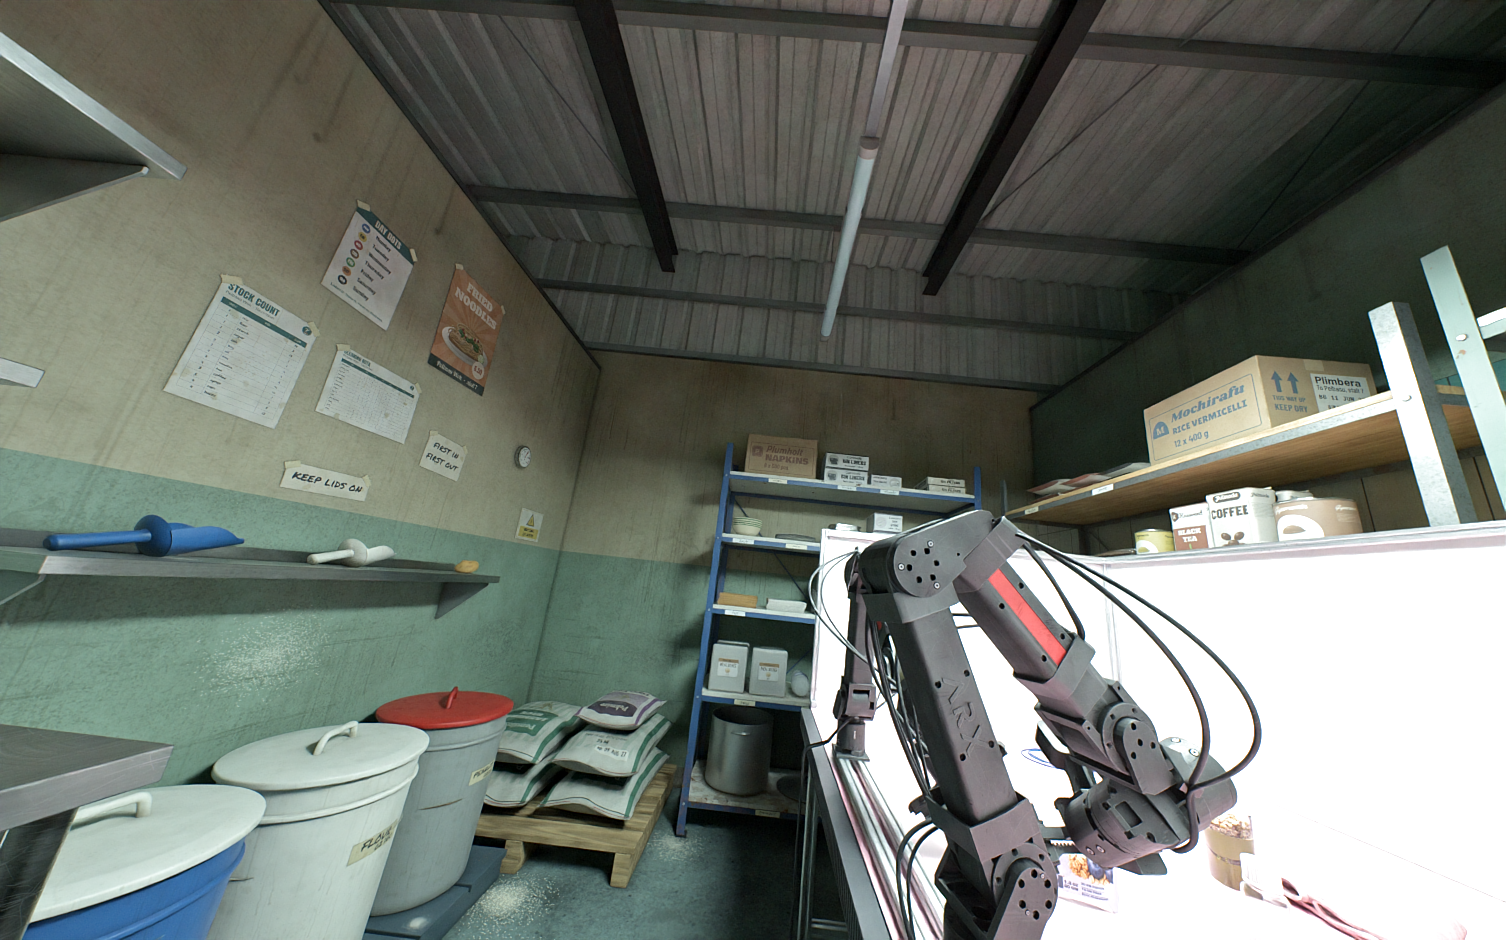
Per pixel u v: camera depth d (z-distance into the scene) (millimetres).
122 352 833
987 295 3161
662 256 3011
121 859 649
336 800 959
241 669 1075
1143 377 1997
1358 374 1113
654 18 1866
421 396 1527
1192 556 1140
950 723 366
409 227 1415
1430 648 731
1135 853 393
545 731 1865
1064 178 2437
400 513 1488
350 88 1194
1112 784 400
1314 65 1791
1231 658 1039
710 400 2902
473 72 2248
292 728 1207
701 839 1884
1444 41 1757
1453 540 717
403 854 1246
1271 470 1276
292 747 1051
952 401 2903
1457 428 939
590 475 2768
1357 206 1285
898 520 2281
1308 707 885
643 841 1746
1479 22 1679
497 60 2171
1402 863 722
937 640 381
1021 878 335
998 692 1356
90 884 602
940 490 2311
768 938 1389
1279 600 953
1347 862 705
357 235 1249
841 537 1482
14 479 728
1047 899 334
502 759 1749
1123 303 3169
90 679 833
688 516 2702
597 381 2934
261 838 892
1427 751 723
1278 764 926
